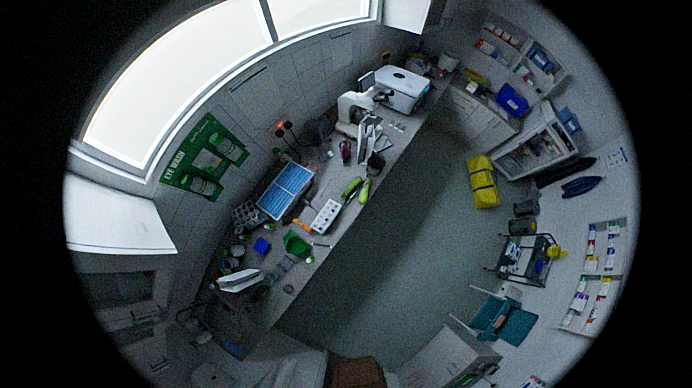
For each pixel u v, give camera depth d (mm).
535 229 1325
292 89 653
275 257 831
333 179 937
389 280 1634
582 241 472
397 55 1191
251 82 436
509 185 1917
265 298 766
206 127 402
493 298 1098
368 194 918
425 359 1098
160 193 335
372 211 1812
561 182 1075
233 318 843
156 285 183
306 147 986
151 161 267
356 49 728
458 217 1799
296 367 856
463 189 1884
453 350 939
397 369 1244
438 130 2094
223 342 620
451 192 1872
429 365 959
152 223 240
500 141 1474
